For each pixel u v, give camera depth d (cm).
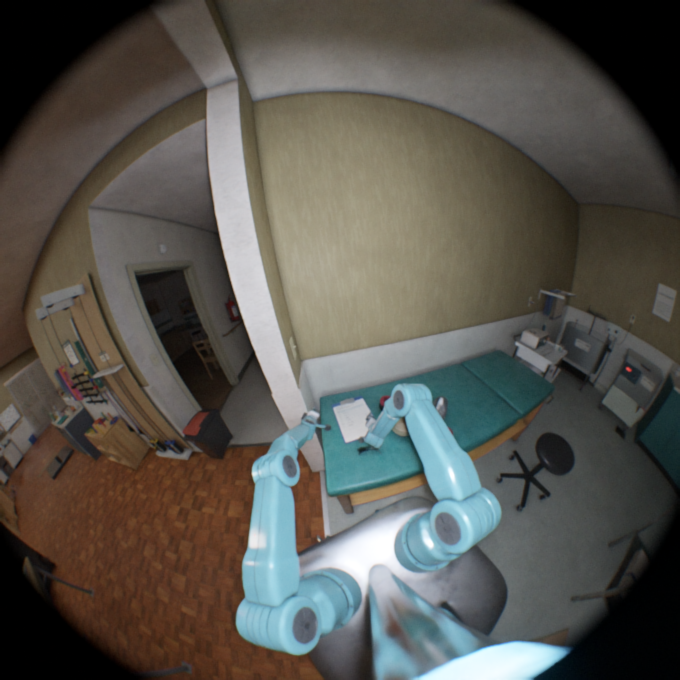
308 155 57.7
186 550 53.3
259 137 48.6
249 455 146.5
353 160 61.0
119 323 78.3
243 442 161.5
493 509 15.1
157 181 61.4
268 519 21.1
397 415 46.1
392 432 84.1
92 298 56.9
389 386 117.9
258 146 51.2
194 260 183.7
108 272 64.1
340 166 62.3
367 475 65.5
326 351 109.1
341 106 43.4
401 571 18.4
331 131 51.7
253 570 12.5
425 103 39.0
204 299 206.8
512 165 54.3
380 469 66.9
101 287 59.9
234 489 112.3
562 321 141.0
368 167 63.3
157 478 105.8
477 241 85.4
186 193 97.1
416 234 82.2
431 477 26.0
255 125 44.2
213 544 65.1
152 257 111.2
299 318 97.2
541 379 80.1
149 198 73.0
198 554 54.0
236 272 55.3
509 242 85.9
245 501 103.2
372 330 106.5
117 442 95.9
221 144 31.6
